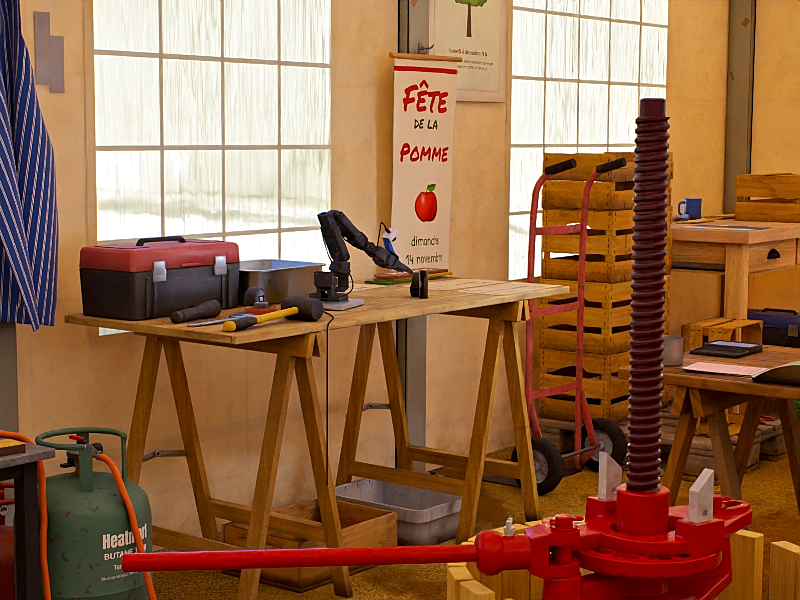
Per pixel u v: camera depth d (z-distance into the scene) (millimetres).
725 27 7086
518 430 4625
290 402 4804
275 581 4051
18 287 3651
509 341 4529
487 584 1679
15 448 3015
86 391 4124
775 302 7135
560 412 5682
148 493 4338
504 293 4433
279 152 4671
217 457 4555
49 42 3931
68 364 4067
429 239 5175
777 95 7035
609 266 5504
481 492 5134
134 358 4255
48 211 3757
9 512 3879
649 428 1541
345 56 4893
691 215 6503
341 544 3923
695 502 1520
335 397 4983
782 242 6188
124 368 4228
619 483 1624
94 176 4086
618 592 1540
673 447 3045
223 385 4552
